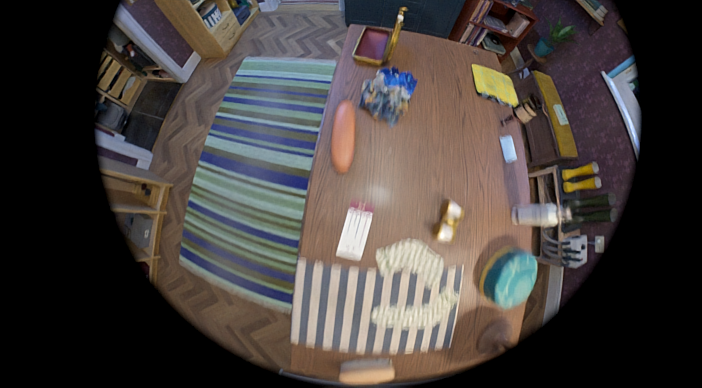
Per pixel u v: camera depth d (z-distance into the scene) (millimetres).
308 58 1755
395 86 501
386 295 300
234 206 1086
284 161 1287
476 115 531
